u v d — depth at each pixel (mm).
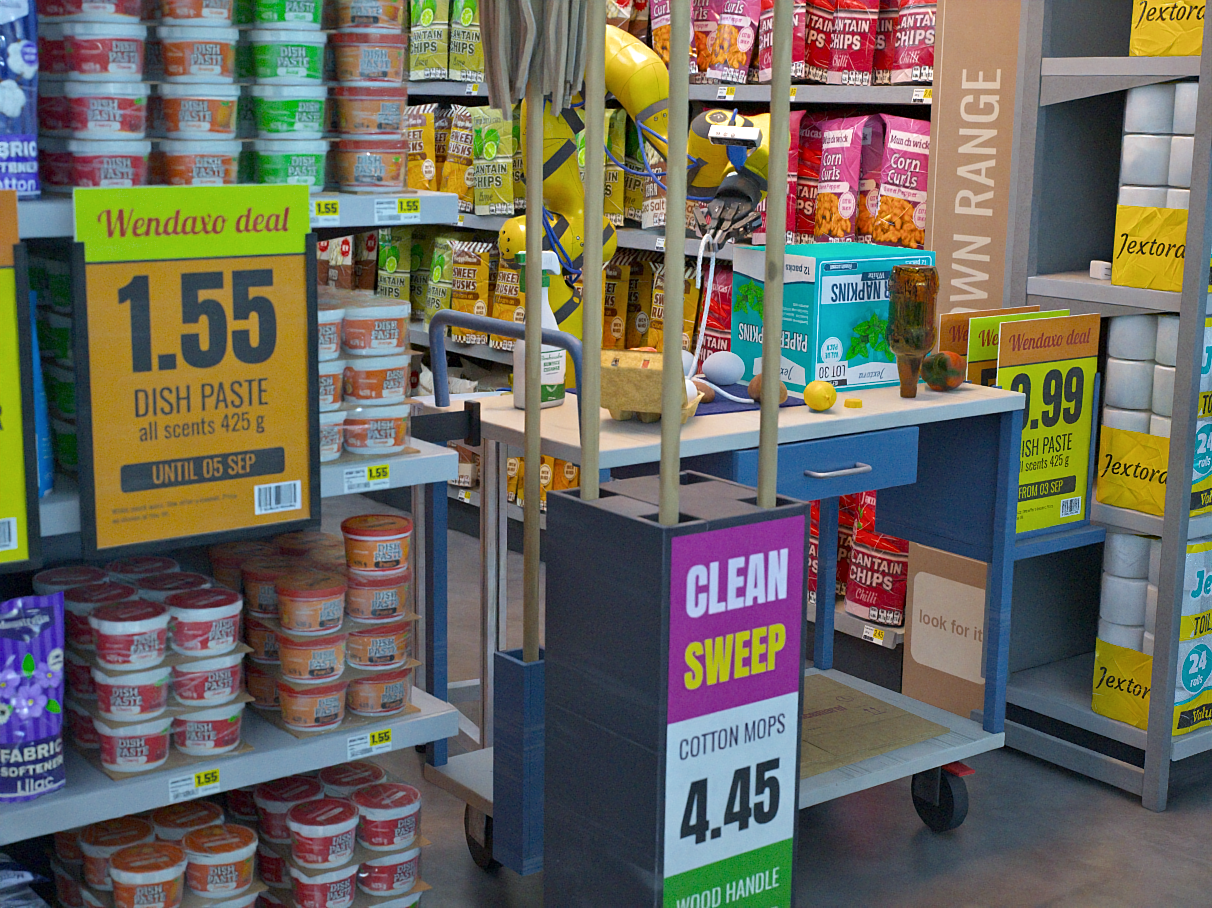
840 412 3086
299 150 2248
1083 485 3610
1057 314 3589
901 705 3586
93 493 2085
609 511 2335
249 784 2336
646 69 3337
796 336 3272
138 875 2260
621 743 2369
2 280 1985
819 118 4462
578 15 2610
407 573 2459
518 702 2802
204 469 2171
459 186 5589
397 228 6092
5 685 2148
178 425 2141
